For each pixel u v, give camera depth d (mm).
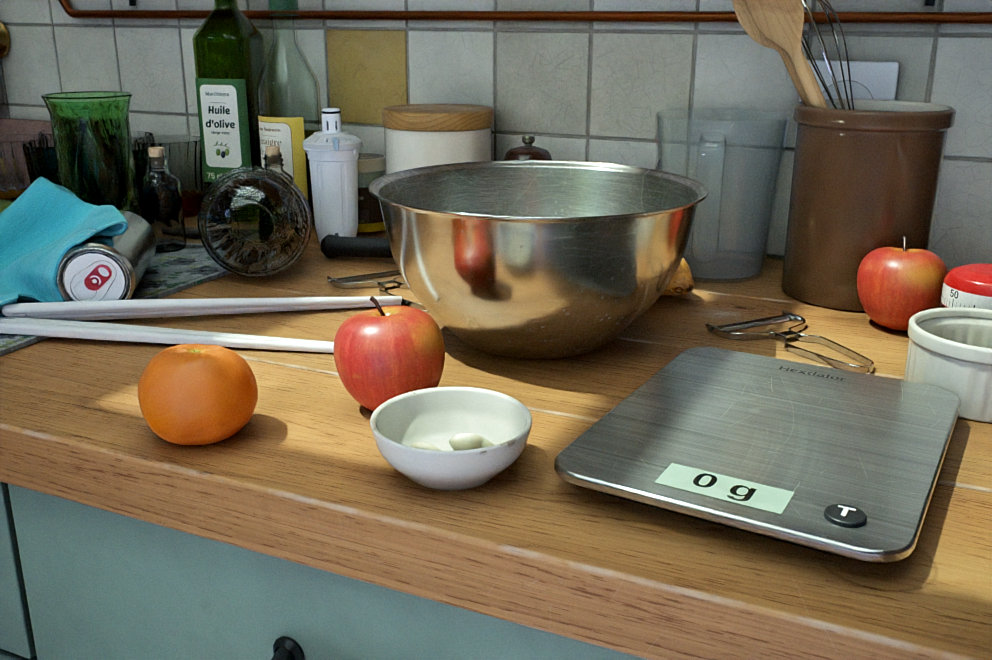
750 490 446
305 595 532
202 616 573
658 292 652
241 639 564
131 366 652
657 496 442
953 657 360
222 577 556
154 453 523
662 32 949
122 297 746
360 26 1084
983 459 521
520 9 1000
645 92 970
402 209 619
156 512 523
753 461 476
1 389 611
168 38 1198
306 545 483
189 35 1184
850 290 776
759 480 456
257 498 488
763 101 925
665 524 452
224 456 519
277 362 662
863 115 732
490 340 651
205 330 728
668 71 955
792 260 813
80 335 692
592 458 478
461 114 934
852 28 876
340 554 475
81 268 731
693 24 933
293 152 1038
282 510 483
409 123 935
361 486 487
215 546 551
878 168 743
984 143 858
